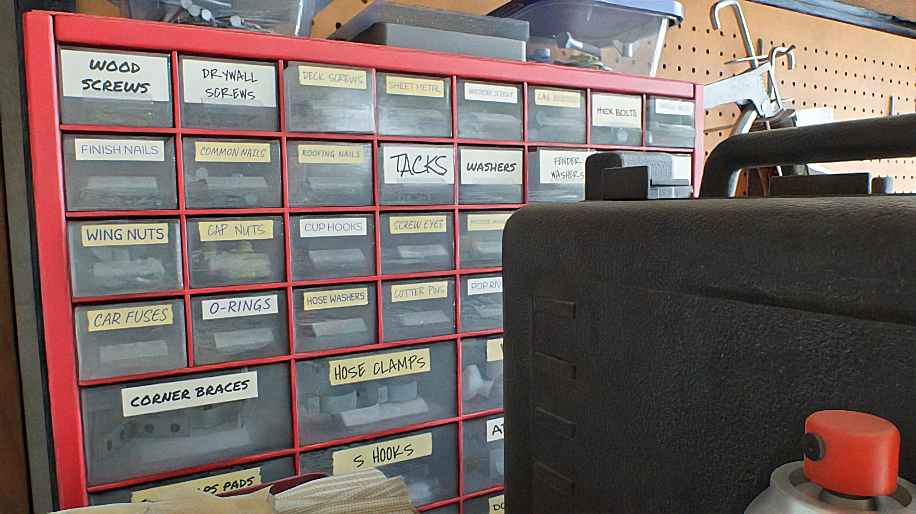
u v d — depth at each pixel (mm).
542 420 319
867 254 177
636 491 267
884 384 178
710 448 232
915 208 173
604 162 355
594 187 364
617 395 274
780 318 205
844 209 189
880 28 1050
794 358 202
